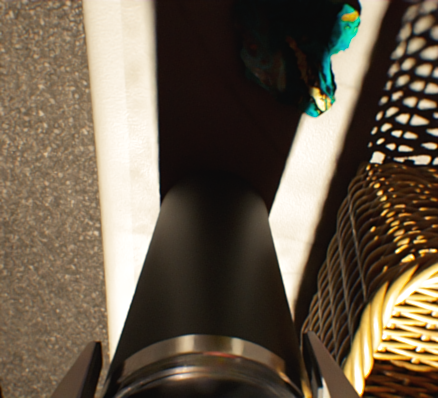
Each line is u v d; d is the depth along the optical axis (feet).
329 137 1.106
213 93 1.066
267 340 0.711
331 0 0.987
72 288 4.320
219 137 1.108
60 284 4.302
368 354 0.806
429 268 0.740
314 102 1.051
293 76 1.029
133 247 1.234
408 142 1.110
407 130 1.099
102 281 4.288
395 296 0.758
